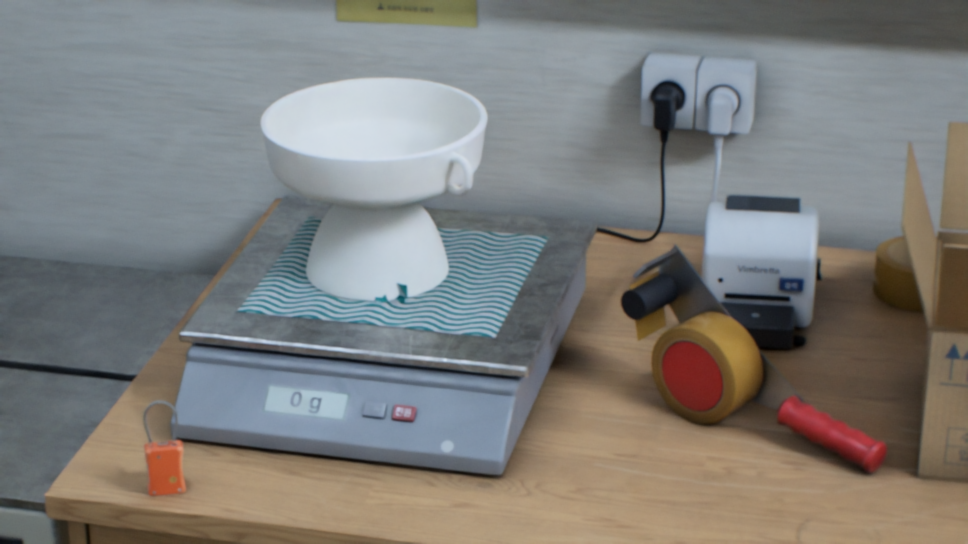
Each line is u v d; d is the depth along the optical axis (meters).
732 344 2.220
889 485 2.154
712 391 2.236
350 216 2.329
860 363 2.372
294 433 2.230
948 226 2.265
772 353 2.398
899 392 2.314
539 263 2.399
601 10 2.588
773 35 2.544
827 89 2.557
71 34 2.795
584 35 2.608
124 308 2.793
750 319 2.403
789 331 2.384
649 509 2.130
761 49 2.556
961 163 2.260
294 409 2.239
